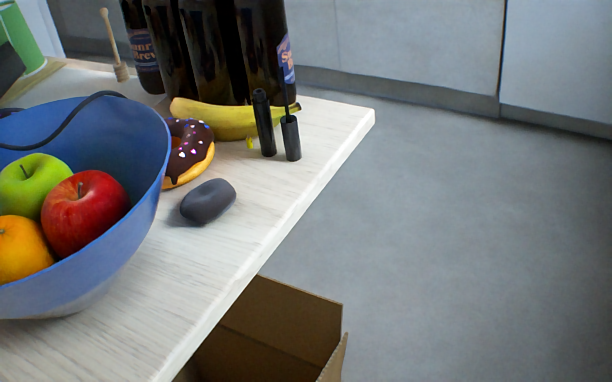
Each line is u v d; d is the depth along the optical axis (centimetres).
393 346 123.2
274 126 58.7
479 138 182.5
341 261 146.0
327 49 202.7
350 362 121.2
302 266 146.2
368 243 150.1
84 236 39.6
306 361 90.9
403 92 205.1
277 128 61.0
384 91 209.3
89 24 264.0
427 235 149.8
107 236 33.9
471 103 193.1
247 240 47.3
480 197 159.3
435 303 131.3
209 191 50.4
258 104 52.8
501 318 125.1
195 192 50.6
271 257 150.2
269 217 49.3
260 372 102.6
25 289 32.1
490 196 159.1
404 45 185.4
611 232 141.5
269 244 47.5
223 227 49.0
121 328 40.9
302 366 92.0
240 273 44.5
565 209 150.8
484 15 164.3
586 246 138.9
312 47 205.5
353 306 133.7
